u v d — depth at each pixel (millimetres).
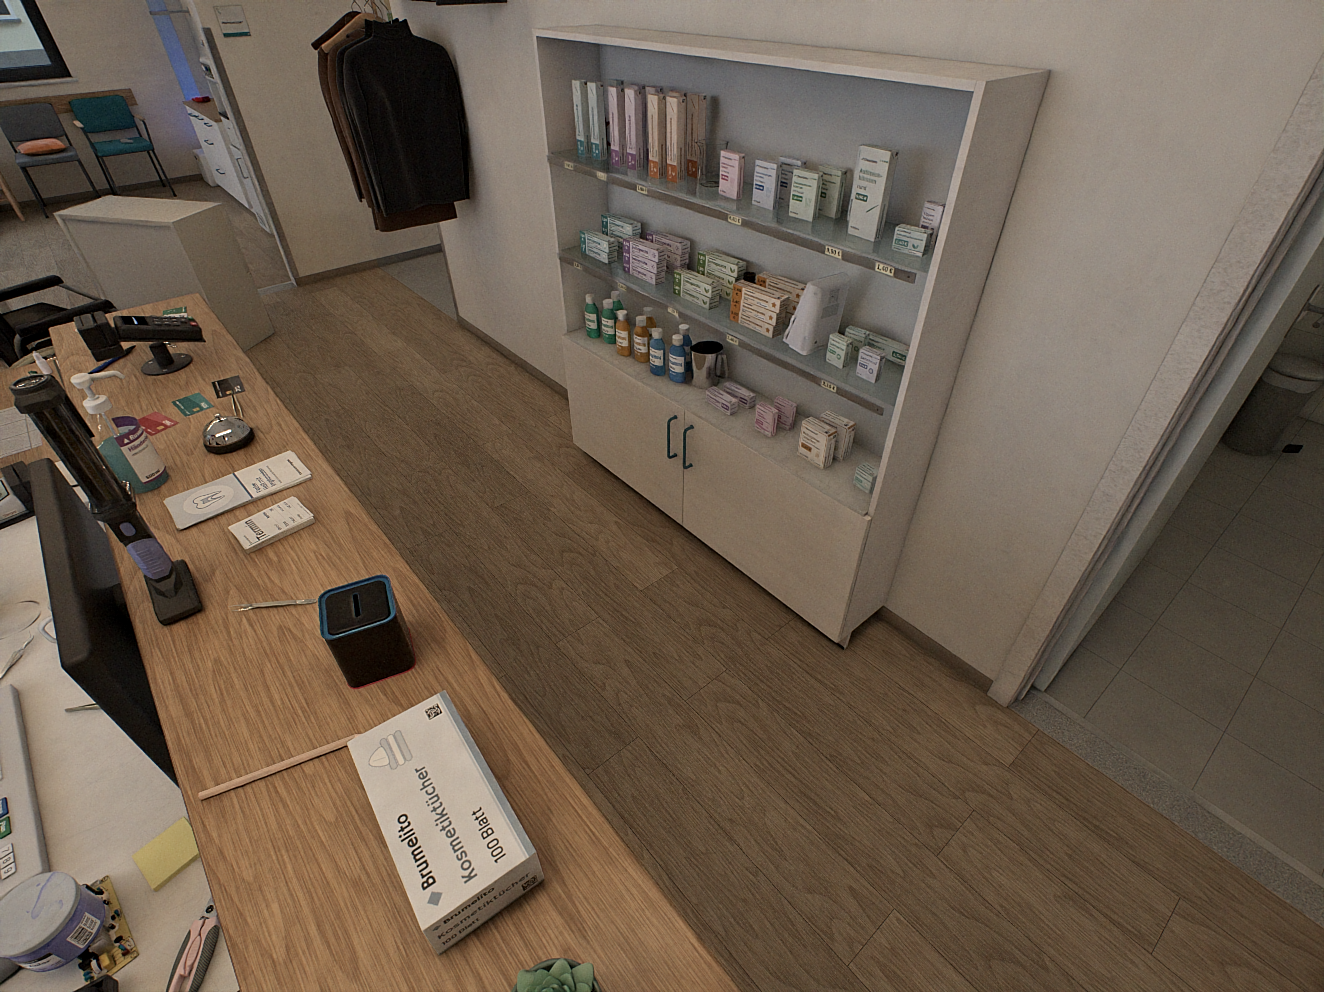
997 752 1911
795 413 2174
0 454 1795
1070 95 1261
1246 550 2560
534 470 2966
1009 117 1248
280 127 4128
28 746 1127
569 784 726
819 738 1947
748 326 1920
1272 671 2124
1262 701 2038
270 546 1020
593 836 683
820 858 1687
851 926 1568
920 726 1977
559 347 3277
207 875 655
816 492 1888
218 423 1200
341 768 740
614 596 2381
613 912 628
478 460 3025
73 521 1021
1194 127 1144
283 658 857
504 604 2352
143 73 6237
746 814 1775
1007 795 1813
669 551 2561
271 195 4272
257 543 1008
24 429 1891
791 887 1634
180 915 927
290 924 620
